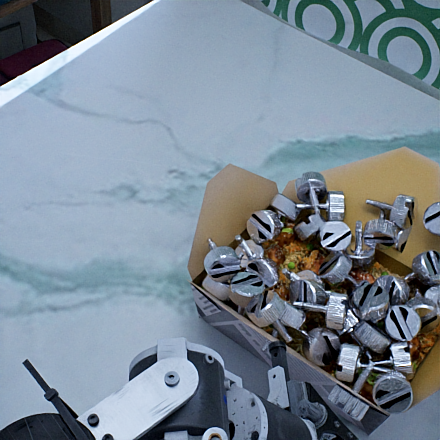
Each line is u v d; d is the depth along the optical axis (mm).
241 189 722
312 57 1046
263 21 1098
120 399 378
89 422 367
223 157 896
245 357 710
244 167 887
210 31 1072
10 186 839
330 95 992
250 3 1706
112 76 986
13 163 864
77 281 756
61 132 905
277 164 894
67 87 964
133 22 1072
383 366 642
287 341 638
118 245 792
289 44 1064
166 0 1117
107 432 366
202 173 875
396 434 668
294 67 1028
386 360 640
